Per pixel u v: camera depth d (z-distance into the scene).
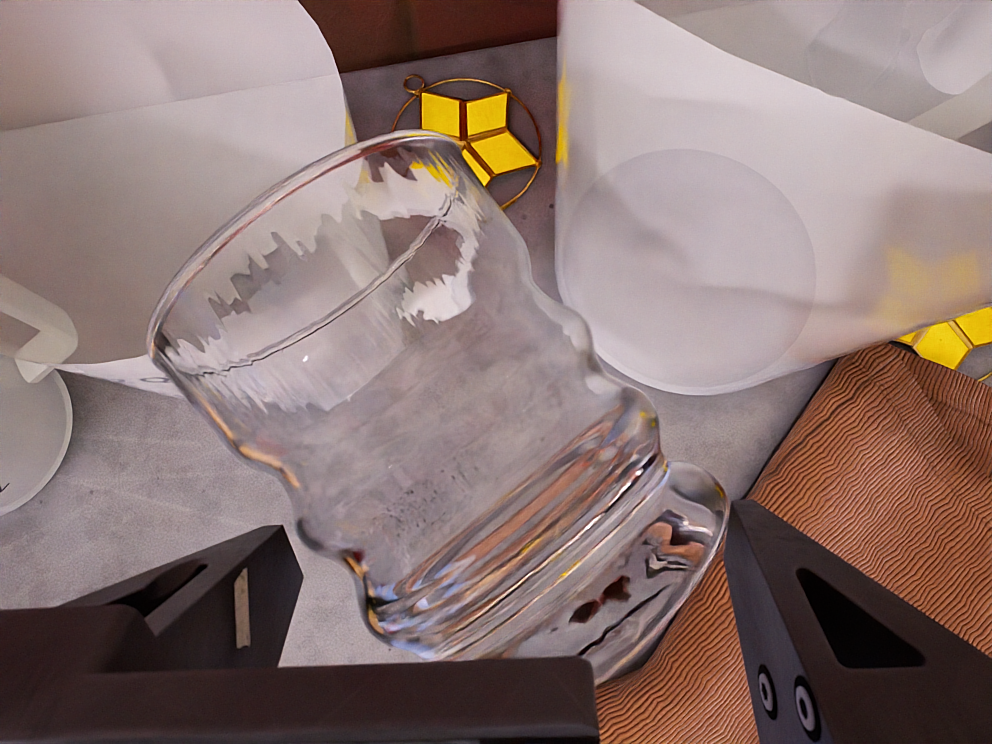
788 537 0.109
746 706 0.305
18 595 0.332
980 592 0.326
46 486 0.345
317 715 0.065
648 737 0.296
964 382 0.350
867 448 0.327
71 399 0.355
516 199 0.381
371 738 0.064
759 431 0.351
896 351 0.355
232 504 0.342
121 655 0.076
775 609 0.098
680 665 0.300
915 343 0.357
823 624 0.105
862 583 0.100
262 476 0.346
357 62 0.414
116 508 0.342
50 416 0.353
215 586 0.098
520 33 0.418
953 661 0.087
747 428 0.352
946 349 0.357
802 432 0.332
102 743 0.066
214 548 0.114
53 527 0.340
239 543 0.116
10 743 0.066
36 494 0.344
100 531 0.339
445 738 0.063
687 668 0.299
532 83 0.401
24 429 0.352
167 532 0.339
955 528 0.334
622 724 0.300
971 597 0.326
